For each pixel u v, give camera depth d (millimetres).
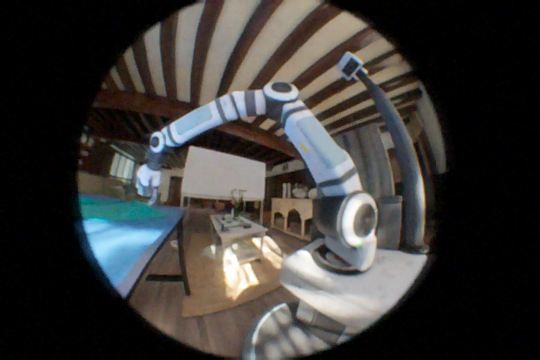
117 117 706
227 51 519
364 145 220
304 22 239
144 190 247
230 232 971
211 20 216
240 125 1496
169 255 810
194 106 1056
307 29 282
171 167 4345
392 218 133
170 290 378
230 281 683
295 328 172
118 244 73
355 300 54
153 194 259
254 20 259
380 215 162
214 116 232
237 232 995
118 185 805
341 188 161
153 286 327
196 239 1438
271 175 3889
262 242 1131
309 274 132
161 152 232
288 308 294
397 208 128
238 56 537
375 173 193
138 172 210
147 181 226
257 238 1894
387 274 61
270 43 465
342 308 59
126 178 2492
